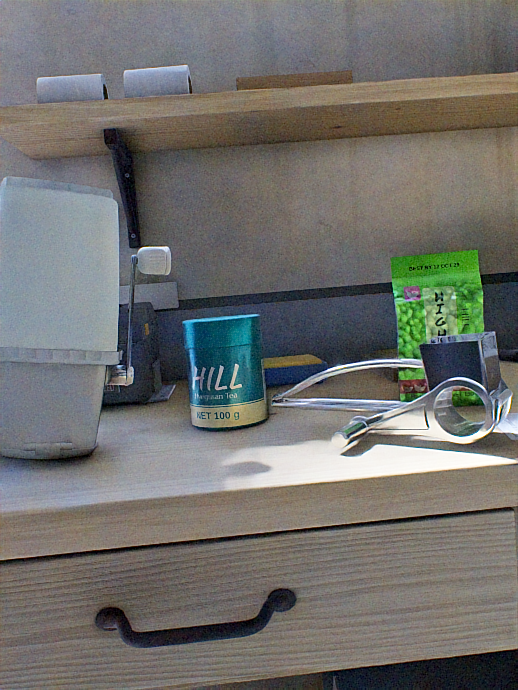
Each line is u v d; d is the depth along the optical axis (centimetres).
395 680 114.6
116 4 101.0
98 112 83.2
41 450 52.7
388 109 89.6
